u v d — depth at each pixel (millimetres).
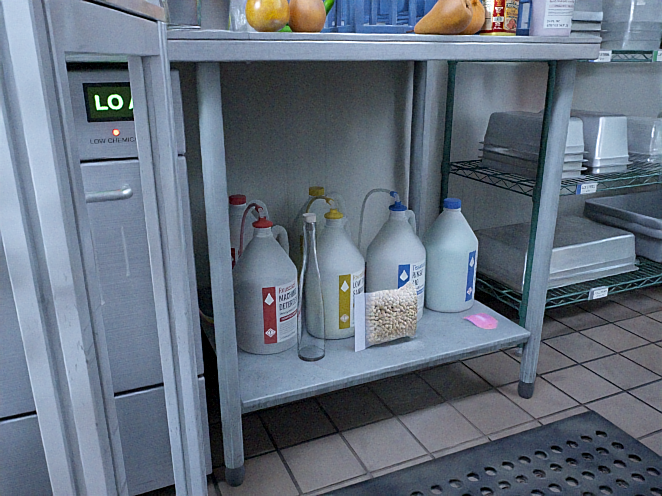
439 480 1186
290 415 1423
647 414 1422
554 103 1255
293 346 1353
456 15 1001
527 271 1614
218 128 950
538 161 1519
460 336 1399
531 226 1574
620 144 1731
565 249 1771
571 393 1512
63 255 349
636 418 1406
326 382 1204
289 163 1732
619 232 1909
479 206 2086
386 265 1403
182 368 770
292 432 1358
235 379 1107
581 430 1343
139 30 547
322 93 1709
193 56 871
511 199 2139
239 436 1151
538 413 1427
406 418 1409
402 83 1809
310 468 1238
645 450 1274
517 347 1761
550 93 1453
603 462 1237
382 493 1151
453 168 1988
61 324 364
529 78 2008
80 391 380
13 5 303
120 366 1016
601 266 1852
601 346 1757
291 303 1308
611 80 2169
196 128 1587
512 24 1147
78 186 365
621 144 1733
